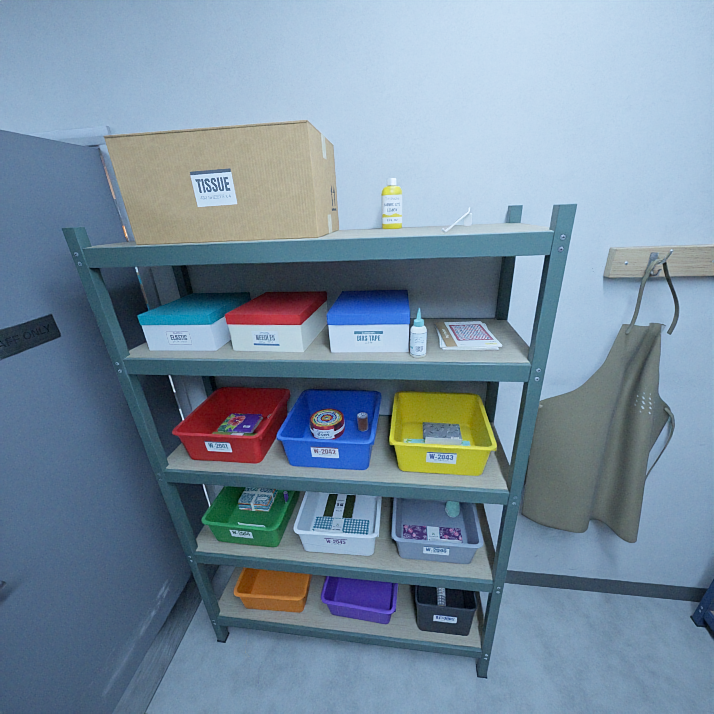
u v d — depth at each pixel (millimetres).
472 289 1168
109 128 1108
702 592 1594
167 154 772
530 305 1165
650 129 932
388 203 984
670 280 1004
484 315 1199
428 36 913
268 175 769
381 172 1059
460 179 1039
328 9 917
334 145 1046
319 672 1439
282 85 1000
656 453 1333
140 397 1049
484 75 931
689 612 1584
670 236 1028
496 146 993
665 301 1104
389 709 1323
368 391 1326
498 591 1172
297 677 1427
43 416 959
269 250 796
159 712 1345
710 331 1124
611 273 1057
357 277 1203
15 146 890
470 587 1186
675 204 994
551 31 877
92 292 901
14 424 886
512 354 887
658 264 997
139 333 1314
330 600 1499
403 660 1465
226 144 752
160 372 981
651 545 1523
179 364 961
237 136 744
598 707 1302
